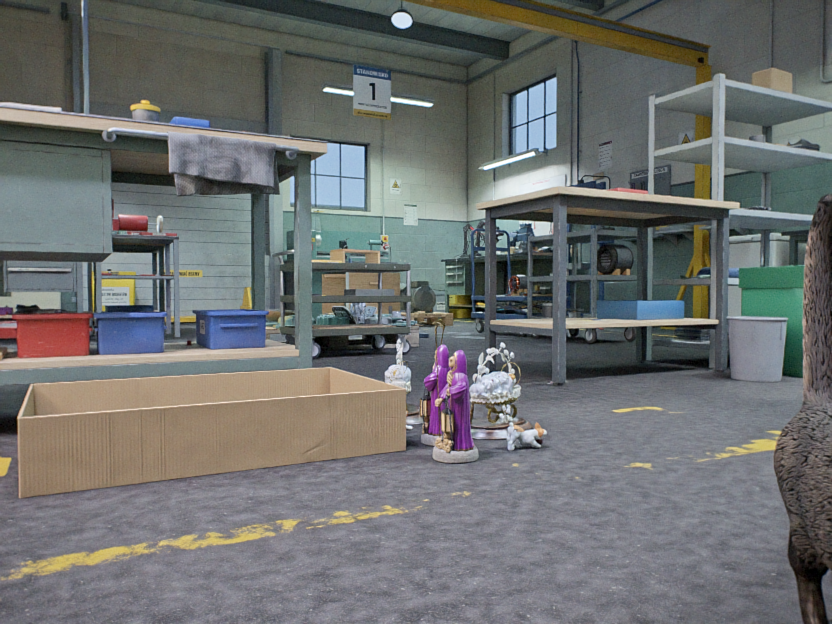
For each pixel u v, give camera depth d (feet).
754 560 3.111
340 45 30.981
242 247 28.815
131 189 26.695
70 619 2.553
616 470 4.685
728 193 20.877
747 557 3.147
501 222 31.776
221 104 28.558
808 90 18.584
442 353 5.463
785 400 7.713
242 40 28.891
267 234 29.305
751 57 20.105
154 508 3.865
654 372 10.414
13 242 5.707
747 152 11.613
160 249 20.636
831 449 2.079
